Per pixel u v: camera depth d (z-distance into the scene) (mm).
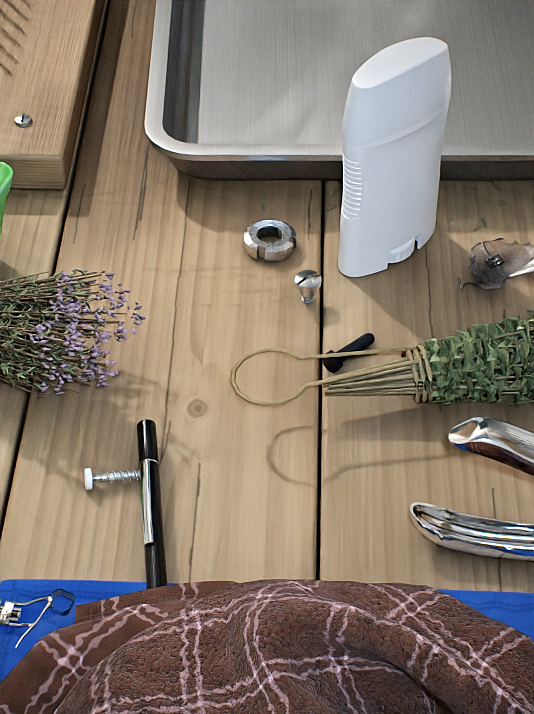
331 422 687
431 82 700
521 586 622
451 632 565
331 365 707
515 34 911
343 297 748
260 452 675
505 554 623
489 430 593
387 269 763
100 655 562
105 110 861
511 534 636
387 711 526
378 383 682
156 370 712
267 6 933
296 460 671
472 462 670
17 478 664
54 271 771
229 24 919
